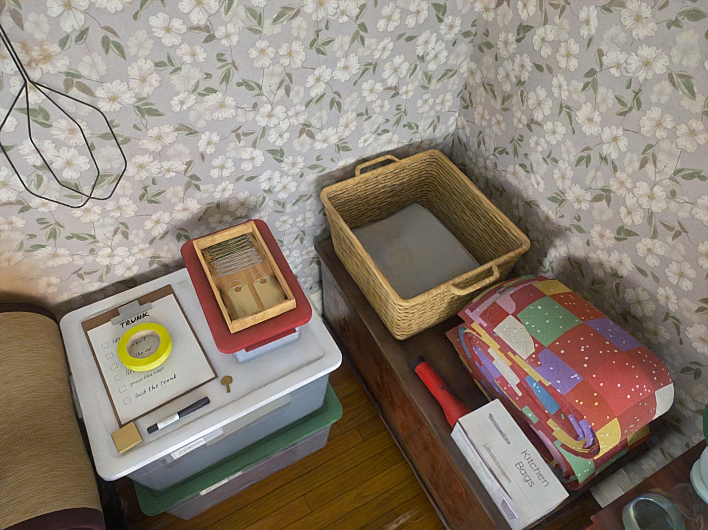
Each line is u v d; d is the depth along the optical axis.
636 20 0.995
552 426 1.123
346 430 1.773
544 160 1.344
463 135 1.615
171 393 1.192
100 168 1.146
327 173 1.503
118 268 1.373
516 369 1.167
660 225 1.111
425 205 1.686
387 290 1.240
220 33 1.065
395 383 1.464
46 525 0.934
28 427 1.056
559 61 1.187
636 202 1.143
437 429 1.270
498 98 1.412
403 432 1.574
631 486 1.509
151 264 1.419
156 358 1.220
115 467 1.091
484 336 1.224
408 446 1.582
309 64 1.218
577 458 1.105
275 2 1.076
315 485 1.661
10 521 0.923
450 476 1.339
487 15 1.336
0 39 0.893
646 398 1.006
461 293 1.232
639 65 1.022
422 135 1.590
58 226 1.198
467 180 1.477
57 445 1.053
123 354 1.225
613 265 1.268
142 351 1.258
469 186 1.470
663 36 0.961
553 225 1.404
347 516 1.606
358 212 1.570
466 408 1.246
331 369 1.252
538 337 1.125
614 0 1.019
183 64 1.073
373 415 1.808
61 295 1.344
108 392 1.192
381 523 1.596
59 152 1.077
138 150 1.160
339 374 1.903
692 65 0.935
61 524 0.948
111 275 1.378
